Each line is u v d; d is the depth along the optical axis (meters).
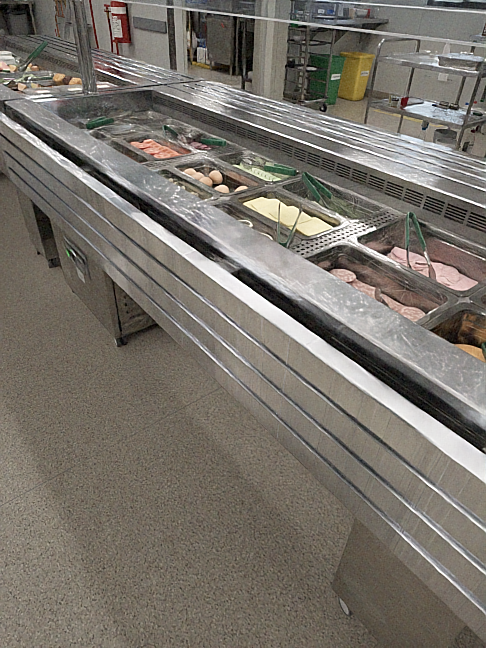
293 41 5.000
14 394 1.692
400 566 0.865
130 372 1.806
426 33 5.446
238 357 0.873
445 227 1.180
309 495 1.400
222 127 1.795
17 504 1.345
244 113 1.742
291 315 0.806
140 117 2.074
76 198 1.317
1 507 1.336
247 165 1.585
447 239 1.166
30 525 1.296
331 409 0.704
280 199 1.351
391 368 0.649
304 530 1.311
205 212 0.998
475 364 0.625
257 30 5.114
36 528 1.289
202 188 1.349
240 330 0.830
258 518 1.335
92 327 2.027
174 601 1.151
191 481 1.426
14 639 1.074
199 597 1.160
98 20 5.525
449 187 1.173
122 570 1.206
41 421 1.595
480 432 0.568
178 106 1.984
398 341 0.659
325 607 1.151
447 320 0.864
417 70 5.689
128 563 1.221
